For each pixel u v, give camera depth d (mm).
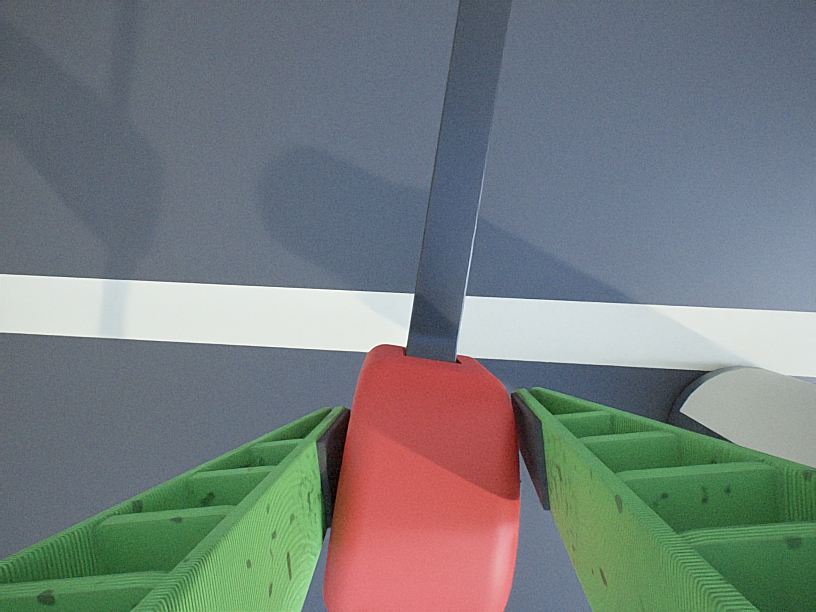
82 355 272
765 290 245
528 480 260
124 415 273
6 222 269
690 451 55
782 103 238
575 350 253
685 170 244
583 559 55
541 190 249
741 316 247
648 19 240
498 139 248
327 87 252
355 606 69
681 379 251
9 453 279
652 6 239
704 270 246
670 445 57
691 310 248
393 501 69
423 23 247
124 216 264
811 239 242
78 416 275
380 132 252
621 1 240
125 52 258
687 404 237
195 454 272
